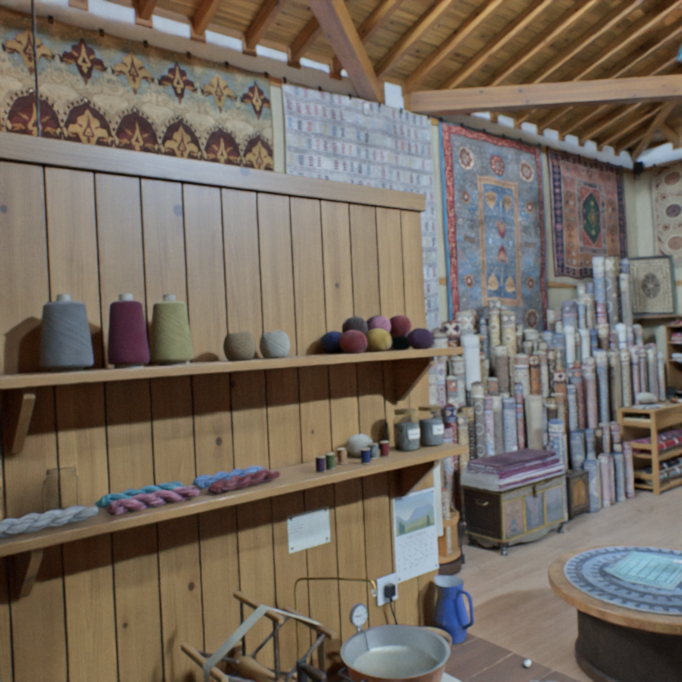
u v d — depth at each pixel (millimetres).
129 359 1412
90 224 1521
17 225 1422
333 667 1927
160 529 1606
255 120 5218
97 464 1515
